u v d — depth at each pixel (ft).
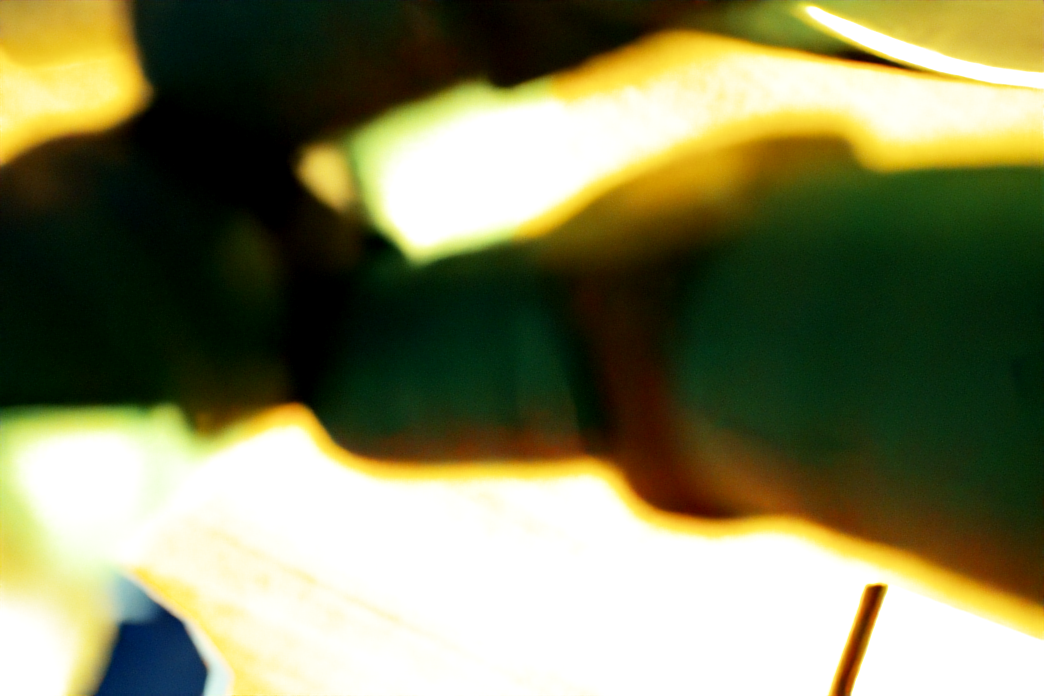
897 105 0.518
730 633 0.514
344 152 0.182
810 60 0.503
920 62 0.441
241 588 0.447
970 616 0.553
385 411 0.172
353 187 0.185
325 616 0.458
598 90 0.475
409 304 0.164
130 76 0.165
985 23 0.458
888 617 0.531
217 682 0.395
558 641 0.490
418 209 0.191
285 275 0.174
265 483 0.447
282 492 0.449
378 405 0.171
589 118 0.475
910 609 0.534
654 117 0.483
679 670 0.508
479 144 0.197
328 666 0.460
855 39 0.421
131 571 0.434
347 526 0.458
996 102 0.533
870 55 0.512
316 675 0.459
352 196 0.186
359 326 0.172
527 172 0.212
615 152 0.480
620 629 0.498
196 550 0.441
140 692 0.414
